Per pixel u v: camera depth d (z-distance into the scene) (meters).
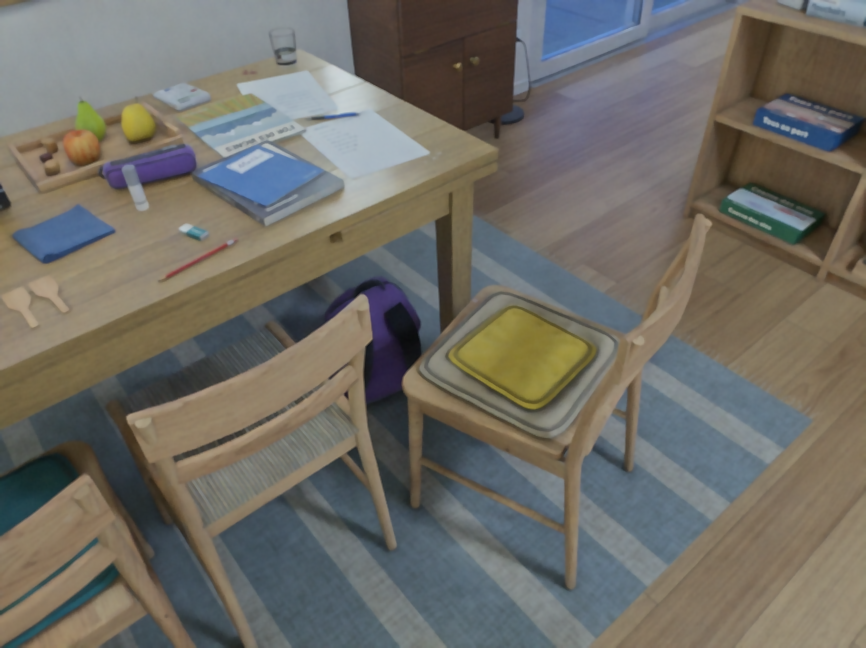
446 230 1.688
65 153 1.605
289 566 1.602
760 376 2.022
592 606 1.509
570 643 1.450
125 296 1.200
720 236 2.568
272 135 1.638
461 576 1.571
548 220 2.683
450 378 1.406
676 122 3.295
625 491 1.731
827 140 2.127
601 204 2.760
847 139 2.185
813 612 1.490
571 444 1.244
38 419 1.969
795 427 1.869
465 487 1.753
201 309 1.309
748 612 1.494
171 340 1.301
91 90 2.247
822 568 1.565
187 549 1.643
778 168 2.512
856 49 2.136
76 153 1.527
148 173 1.474
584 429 1.191
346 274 2.449
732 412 1.916
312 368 1.058
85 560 0.942
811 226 2.398
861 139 2.200
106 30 2.185
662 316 1.054
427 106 2.760
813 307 2.248
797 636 1.452
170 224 1.371
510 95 3.048
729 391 1.975
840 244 2.244
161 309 1.204
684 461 1.795
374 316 1.792
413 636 1.471
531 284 2.375
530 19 3.390
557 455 1.282
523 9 3.324
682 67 3.805
